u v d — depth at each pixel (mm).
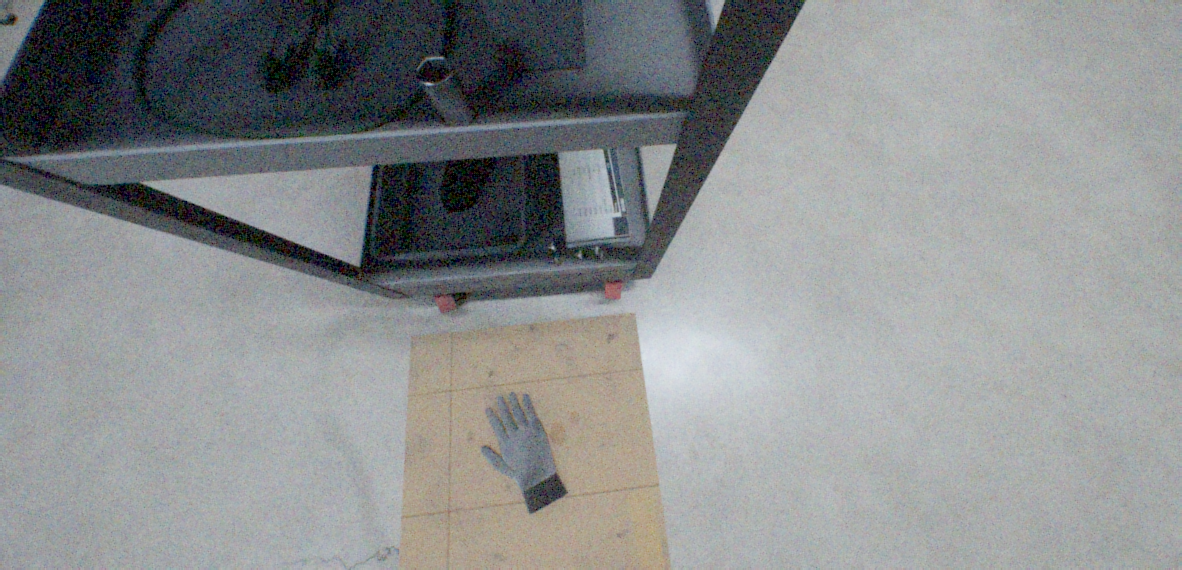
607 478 622
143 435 646
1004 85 892
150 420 653
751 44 156
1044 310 719
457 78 200
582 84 239
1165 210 788
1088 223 778
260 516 608
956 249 758
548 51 227
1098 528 605
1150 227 775
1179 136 847
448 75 193
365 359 687
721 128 213
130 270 741
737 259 751
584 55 233
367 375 678
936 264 748
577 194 537
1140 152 833
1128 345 698
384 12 258
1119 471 631
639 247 545
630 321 705
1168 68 910
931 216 782
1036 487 623
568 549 590
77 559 589
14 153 209
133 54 241
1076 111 869
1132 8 974
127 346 694
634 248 544
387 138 200
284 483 623
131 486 621
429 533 596
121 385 672
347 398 665
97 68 242
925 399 667
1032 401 666
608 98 235
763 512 611
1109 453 640
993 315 715
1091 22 958
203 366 682
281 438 645
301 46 242
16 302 720
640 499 612
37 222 773
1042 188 804
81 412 657
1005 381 677
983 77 900
